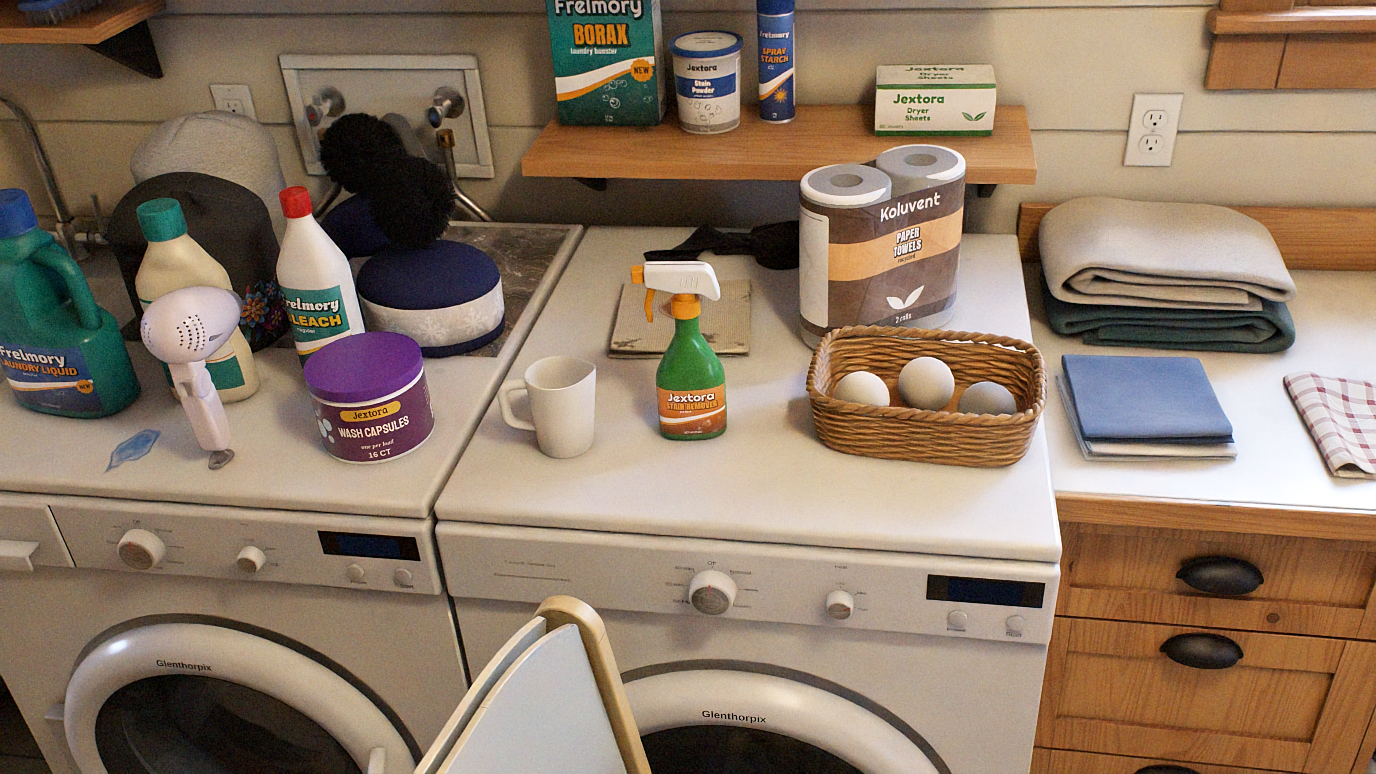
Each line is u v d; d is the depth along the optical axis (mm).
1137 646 1573
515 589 1354
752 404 1455
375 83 1947
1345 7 1637
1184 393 1522
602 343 1600
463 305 1552
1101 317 1665
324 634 1471
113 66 2018
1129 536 1487
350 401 1340
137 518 1395
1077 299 1645
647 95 1771
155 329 1287
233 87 1995
